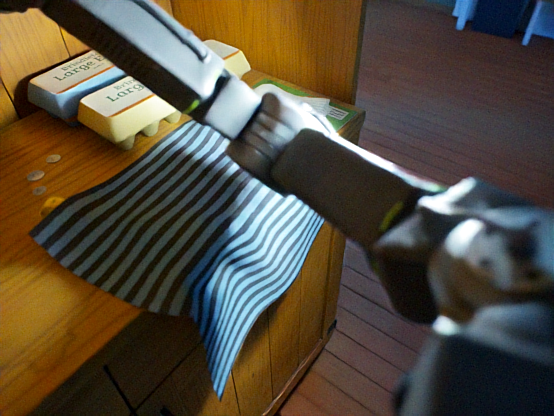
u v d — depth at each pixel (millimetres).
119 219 590
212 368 555
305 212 701
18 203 621
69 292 512
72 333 474
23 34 720
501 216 262
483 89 2545
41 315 491
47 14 415
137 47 411
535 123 2293
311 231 752
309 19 740
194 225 577
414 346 1423
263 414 1138
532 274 219
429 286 288
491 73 2674
